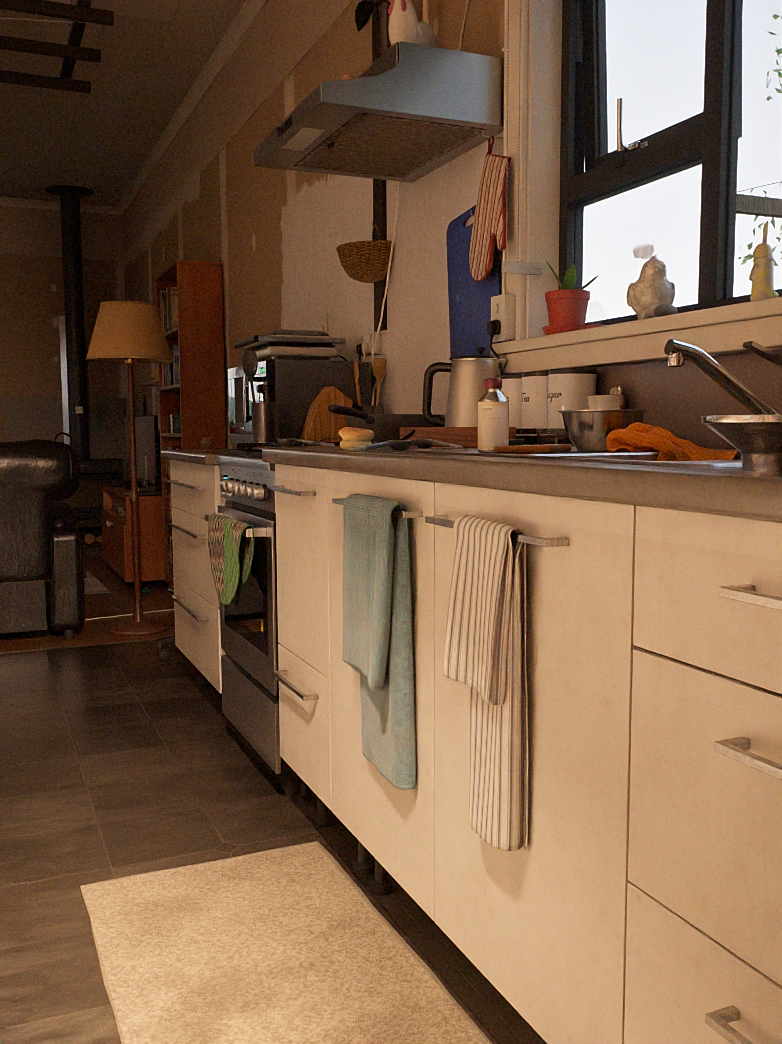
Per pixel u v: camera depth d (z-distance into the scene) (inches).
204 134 216.47
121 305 175.06
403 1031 61.93
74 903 79.29
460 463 54.21
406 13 92.52
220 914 76.92
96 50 148.52
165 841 91.11
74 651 168.88
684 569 38.75
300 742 88.12
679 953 40.13
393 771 64.33
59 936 74.15
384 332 127.22
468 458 54.83
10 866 86.04
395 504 61.76
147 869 85.34
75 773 109.16
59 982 67.99
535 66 91.91
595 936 45.76
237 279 195.68
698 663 38.24
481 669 50.71
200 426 206.33
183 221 241.73
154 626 184.12
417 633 63.06
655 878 41.37
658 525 40.11
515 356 93.72
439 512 59.21
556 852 48.61
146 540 232.93
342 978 67.91
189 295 202.78
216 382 206.75
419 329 117.24
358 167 110.21
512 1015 63.96
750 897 36.19
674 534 39.21
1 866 86.04
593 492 42.56
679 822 39.75
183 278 201.96
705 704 37.98
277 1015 63.67
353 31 132.35
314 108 89.75
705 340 69.33
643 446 63.09
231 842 90.82
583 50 92.37
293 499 86.68
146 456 233.10
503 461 50.27
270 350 129.34
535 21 91.46
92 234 332.27
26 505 168.97
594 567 44.45
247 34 180.71
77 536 175.86
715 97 74.17
